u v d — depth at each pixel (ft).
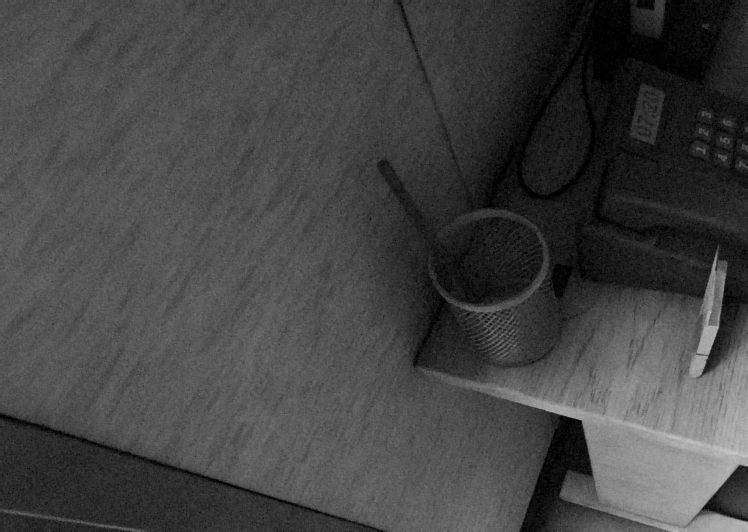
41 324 0.619
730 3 1.992
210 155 0.764
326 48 0.914
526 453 3.041
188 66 0.703
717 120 1.569
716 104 1.588
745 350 1.479
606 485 2.941
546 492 3.743
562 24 1.890
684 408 1.420
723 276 1.226
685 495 2.598
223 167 0.788
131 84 0.644
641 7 1.627
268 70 0.818
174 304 0.770
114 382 0.717
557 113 1.805
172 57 0.681
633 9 1.644
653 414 1.415
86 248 0.644
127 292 0.703
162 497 0.819
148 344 0.749
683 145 1.505
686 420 1.407
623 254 1.404
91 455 0.700
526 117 1.803
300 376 1.066
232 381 0.907
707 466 2.029
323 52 0.910
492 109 1.553
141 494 0.784
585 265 1.483
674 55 1.685
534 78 1.781
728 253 1.430
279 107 0.854
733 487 3.739
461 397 1.900
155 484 0.802
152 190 0.700
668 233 1.399
